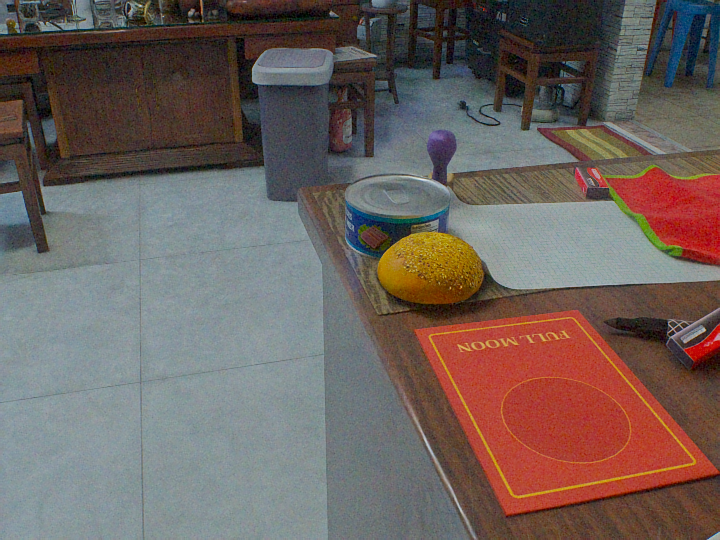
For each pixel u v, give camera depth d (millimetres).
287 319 1825
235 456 1394
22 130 1938
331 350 713
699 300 505
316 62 2288
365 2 4081
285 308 1870
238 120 2729
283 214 2380
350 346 621
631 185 683
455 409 397
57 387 1570
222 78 2635
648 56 4613
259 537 1223
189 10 2543
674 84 3985
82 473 1345
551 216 623
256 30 2495
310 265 2075
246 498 1300
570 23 2940
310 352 1701
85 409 1508
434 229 545
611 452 367
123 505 1279
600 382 419
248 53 2542
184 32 2432
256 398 1550
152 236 2228
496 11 3564
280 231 2268
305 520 1257
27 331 1760
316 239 609
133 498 1294
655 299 506
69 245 2169
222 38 2483
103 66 2499
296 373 1629
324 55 2382
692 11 3741
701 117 3433
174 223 2312
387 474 547
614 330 471
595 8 2967
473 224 606
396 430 504
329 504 855
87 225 2293
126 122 2618
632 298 507
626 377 423
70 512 1261
